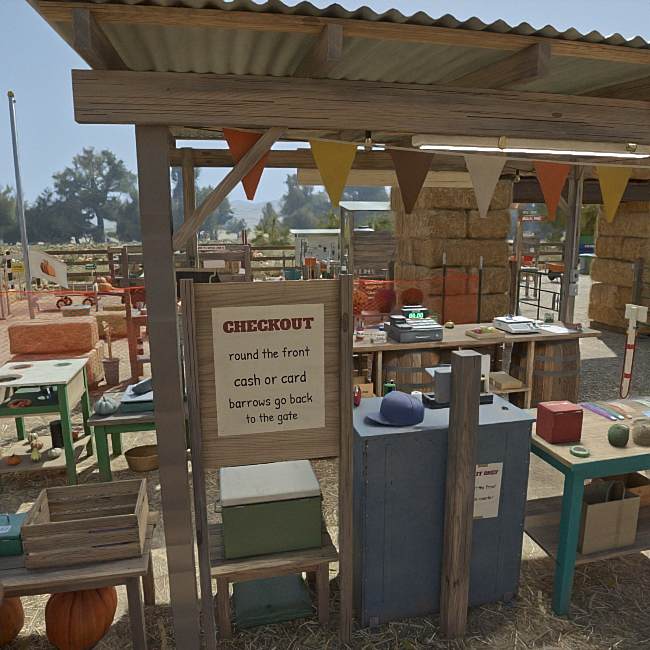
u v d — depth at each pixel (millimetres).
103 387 5918
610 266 8716
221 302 1865
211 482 3658
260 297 1892
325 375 1999
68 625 2068
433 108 1587
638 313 4402
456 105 1601
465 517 2108
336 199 1640
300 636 2237
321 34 1342
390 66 1817
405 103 1566
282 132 1526
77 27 1157
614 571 2619
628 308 4511
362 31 1343
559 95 1669
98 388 5884
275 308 1911
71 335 5341
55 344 5792
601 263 8936
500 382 4226
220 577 2135
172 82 1417
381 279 9808
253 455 1994
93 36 1198
